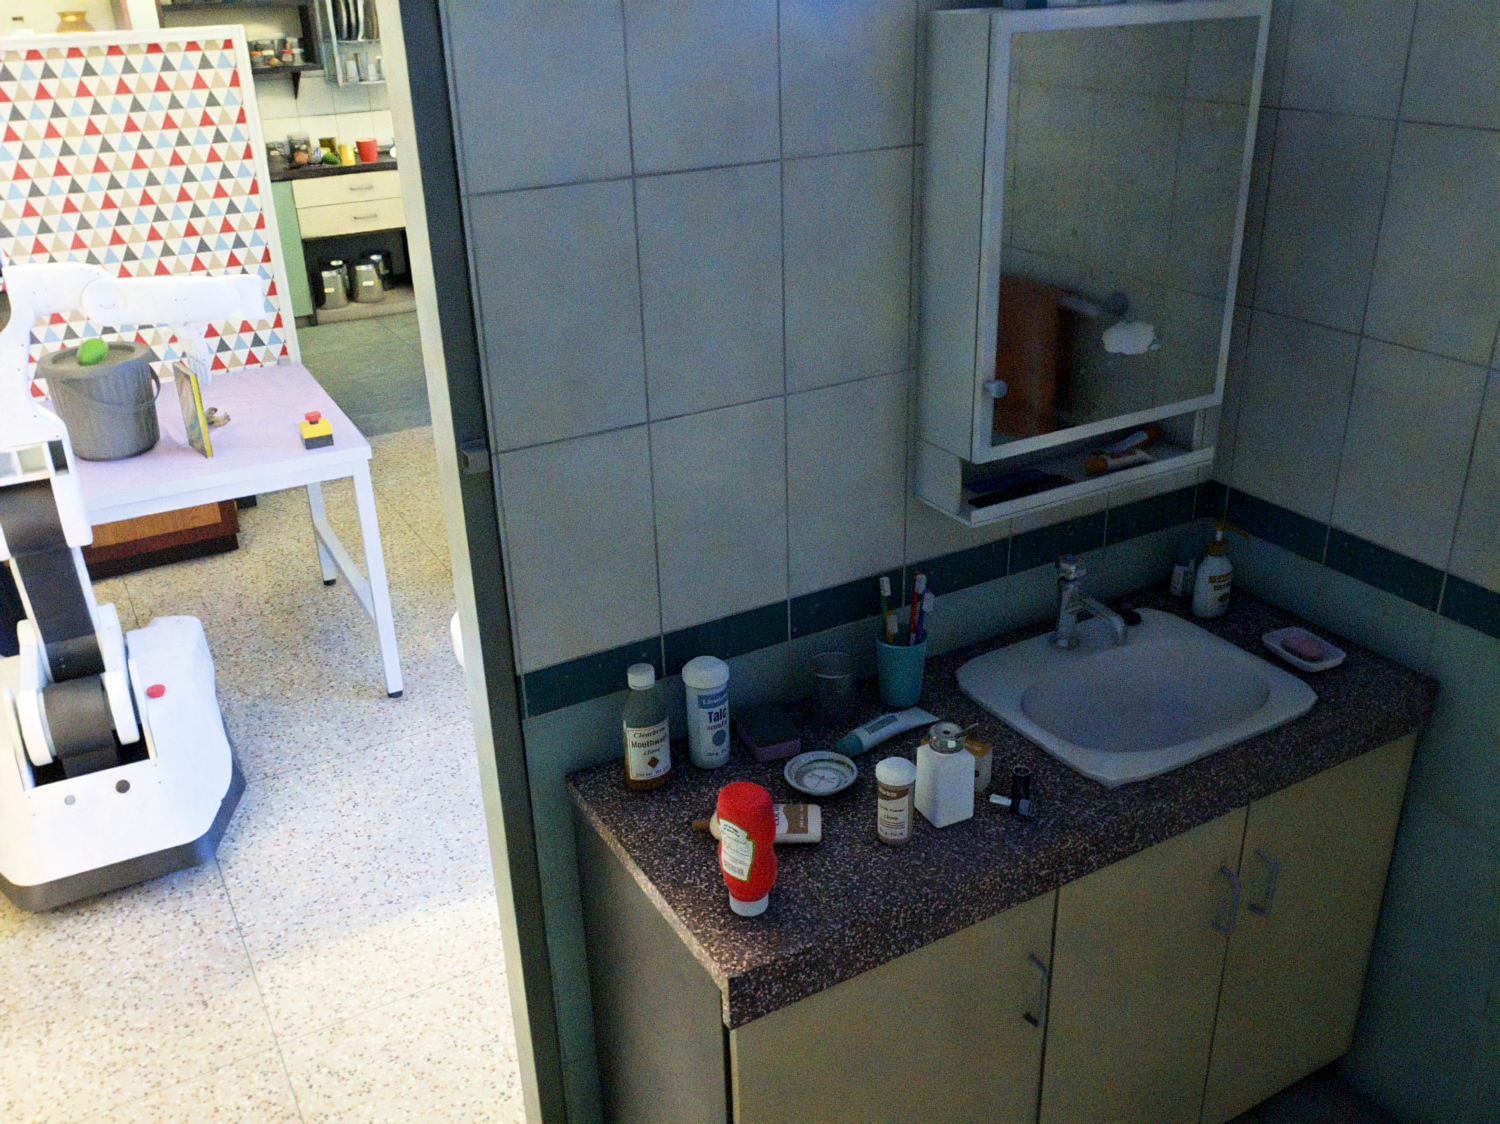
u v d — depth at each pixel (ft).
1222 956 6.408
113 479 10.242
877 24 5.372
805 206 5.504
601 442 5.422
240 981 8.555
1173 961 6.206
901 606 6.573
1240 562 7.362
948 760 5.380
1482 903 6.510
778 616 6.207
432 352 5.115
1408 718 6.413
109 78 11.481
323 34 23.758
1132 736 6.806
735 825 4.839
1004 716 6.198
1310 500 6.853
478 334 5.002
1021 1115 6.029
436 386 5.177
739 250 5.424
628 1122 6.388
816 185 5.495
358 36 23.287
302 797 10.411
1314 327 6.592
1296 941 6.713
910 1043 5.434
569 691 5.775
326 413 11.579
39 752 8.833
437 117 4.672
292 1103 7.632
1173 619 7.010
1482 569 6.102
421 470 16.935
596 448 5.420
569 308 5.146
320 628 13.024
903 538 6.421
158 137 11.818
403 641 12.730
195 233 12.239
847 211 5.614
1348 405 6.524
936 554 6.566
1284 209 6.586
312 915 9.125
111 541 13.956
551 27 4.734
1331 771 6.304
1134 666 6.835
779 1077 5.103
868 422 6.066
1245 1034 6.791
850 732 5.983
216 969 8.663
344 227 23.260
